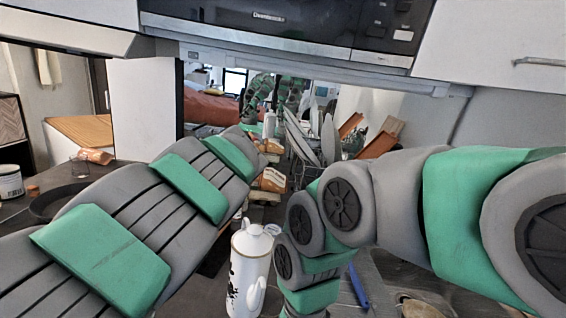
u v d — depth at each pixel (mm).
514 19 549
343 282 783
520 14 546
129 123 1251
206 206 227
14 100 1840
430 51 567
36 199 879
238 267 561
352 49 563
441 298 994
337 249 246
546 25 555
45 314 145
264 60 617
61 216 177
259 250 557
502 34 558
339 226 224
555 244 111
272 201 1095
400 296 968
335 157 1027
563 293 110
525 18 549
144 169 219
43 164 2546
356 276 780
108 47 512
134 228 186
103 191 187
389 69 599
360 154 1149
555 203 109
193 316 616
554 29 557
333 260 292
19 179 922
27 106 2273
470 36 558
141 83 1185
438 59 573
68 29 521
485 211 132
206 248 204
